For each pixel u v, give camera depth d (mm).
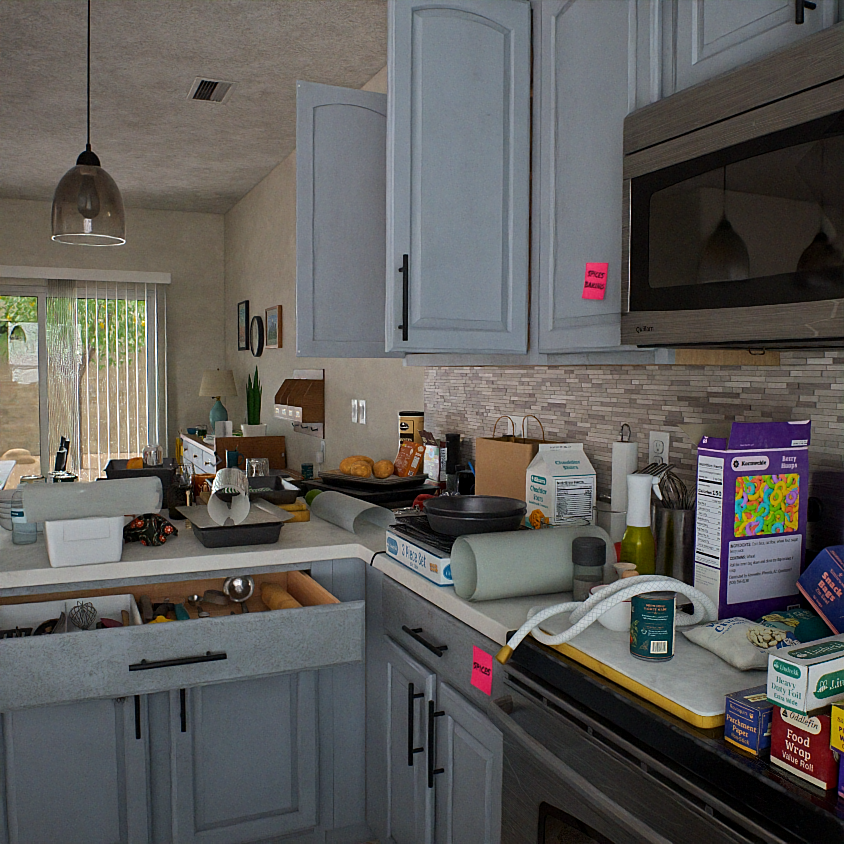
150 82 3803
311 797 2145
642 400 2053
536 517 2182
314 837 2258
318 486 2787
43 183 5864
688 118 1305
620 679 1167
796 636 1287
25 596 1991
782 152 1154
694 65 1417
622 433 1946
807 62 1090
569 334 1791
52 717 1869
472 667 1588
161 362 6922
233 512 2087
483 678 1542
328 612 1753
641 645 1203
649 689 1111
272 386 5599
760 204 1194
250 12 3052
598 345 1696
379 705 2120
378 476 2836
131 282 6783
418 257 1836
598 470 2229
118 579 1933
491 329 1929
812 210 1110
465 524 1758
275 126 4516
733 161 1221
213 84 4071
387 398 3657
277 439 5234
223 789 2047
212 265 7049
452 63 1839
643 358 1598
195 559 1971
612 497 1937
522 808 1365
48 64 3555
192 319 7007
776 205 1167
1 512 2180
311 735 2135
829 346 1394
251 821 2087
